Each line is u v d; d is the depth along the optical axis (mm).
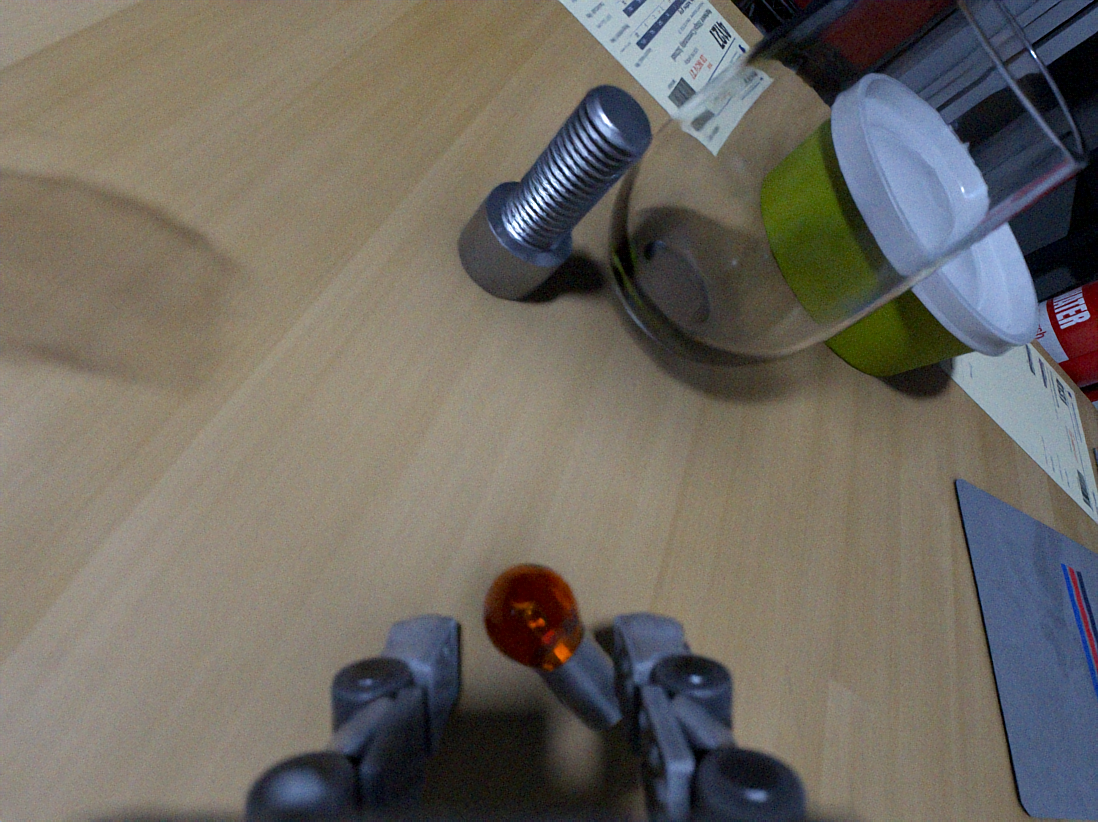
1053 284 2734
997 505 322
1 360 110
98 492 111
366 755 76
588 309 202
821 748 189
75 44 138
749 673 183
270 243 148
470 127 202
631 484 184
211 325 133
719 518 201
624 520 178
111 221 129
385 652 106
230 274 139
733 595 191
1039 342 520
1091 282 511
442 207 183
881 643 225
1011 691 261
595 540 169
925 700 228
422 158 185
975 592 279
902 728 214
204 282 135
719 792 67
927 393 328
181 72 151
